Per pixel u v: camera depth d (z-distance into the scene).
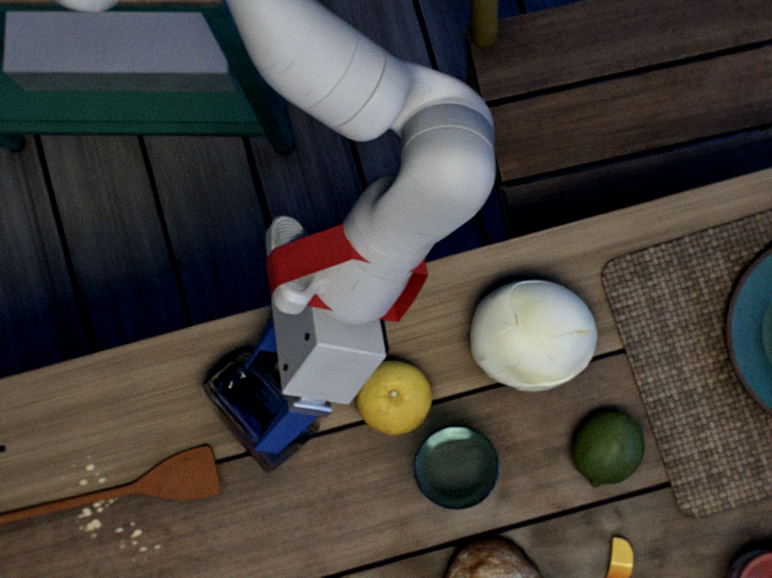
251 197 2.293
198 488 1.495
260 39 1.083
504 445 1.499
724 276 1.508
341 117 1.123
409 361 1.512
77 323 2.277
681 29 1.840
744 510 1.483
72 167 2.307
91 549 1.499
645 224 1.521
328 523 1.494
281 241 1.269
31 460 1.512
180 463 1.499
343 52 1.100
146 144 2.308
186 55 2.065
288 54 1.085
